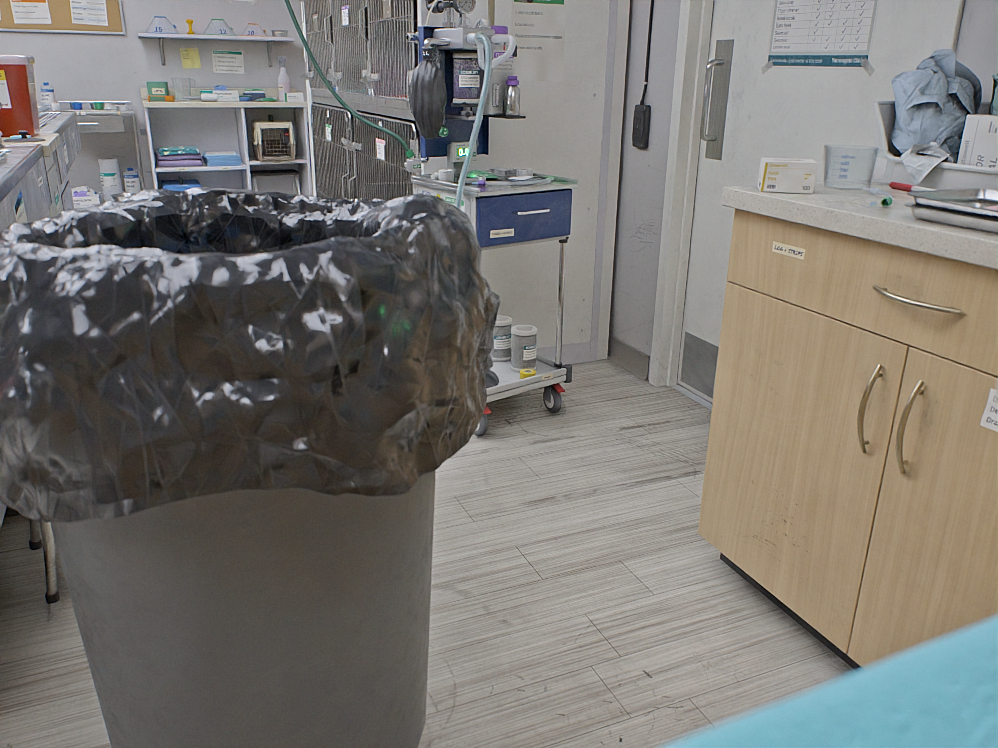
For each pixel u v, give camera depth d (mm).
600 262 3253
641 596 1872
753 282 1664
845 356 1464
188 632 971
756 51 2526
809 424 1569
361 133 3554
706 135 2728
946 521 1314
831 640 1588
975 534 1268
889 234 1315
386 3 2975
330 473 866
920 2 1991
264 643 993
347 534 994
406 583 1119
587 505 2262
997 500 1227
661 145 2916
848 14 2191
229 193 1276
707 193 2832
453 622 1775
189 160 5553
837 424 1503
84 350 760
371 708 1127
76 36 5340
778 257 1588
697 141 2822
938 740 253
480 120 2384
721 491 1851
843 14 2206
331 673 1054
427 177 2664
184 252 1256
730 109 2669
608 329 3380
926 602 1370
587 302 3295
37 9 5198
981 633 299
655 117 2928
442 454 1009
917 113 1682
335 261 832
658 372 3106
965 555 1289
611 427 2763
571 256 3196
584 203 3142
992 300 1193
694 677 1623
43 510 824
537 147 2988
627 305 3264
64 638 1708
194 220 1239
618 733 1483
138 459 784
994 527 1237
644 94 2953
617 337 3367
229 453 809
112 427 772
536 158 3001
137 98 5595
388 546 1057
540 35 2854
